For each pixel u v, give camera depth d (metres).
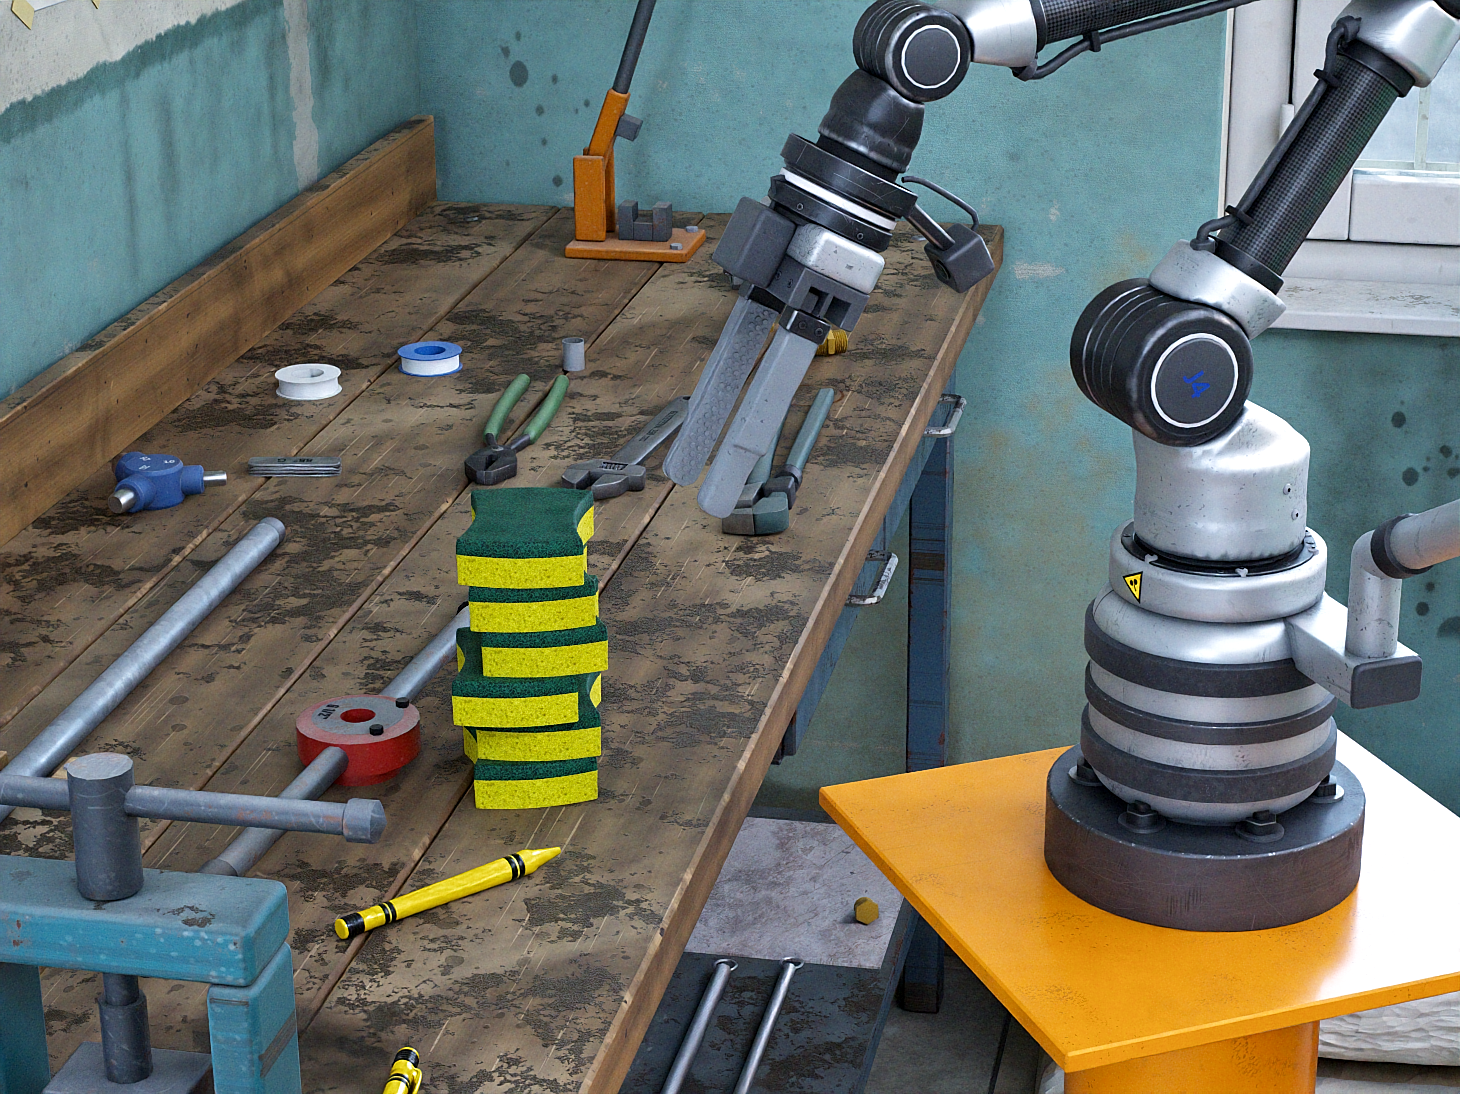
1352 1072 2.778
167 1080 1.098
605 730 1.758
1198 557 1.525
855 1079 2.582
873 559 2.328
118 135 2.286
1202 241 1.491
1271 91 2.955
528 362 2.474
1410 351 2.917
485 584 1.610
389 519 2.110
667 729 1.758
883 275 2.728
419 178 2.954
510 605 1.613
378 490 2.170
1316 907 1.564
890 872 1.630
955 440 3.047
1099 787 1.615
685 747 1.734
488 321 2.592
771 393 1.406
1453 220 2.951
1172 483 1.520
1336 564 3.009
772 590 1.972
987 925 1.561
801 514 2.113
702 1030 2.639
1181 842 1.550
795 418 2.324
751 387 1.412
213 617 1.934
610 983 1.466
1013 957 1.527
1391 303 2.919
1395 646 1.483
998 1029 3.097
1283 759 1.548
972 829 1.670
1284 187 1.493
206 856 1.602
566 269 2.757
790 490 2.111
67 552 2.051
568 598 1.617
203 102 2.454
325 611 1.942
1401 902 1.581
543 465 2.221
